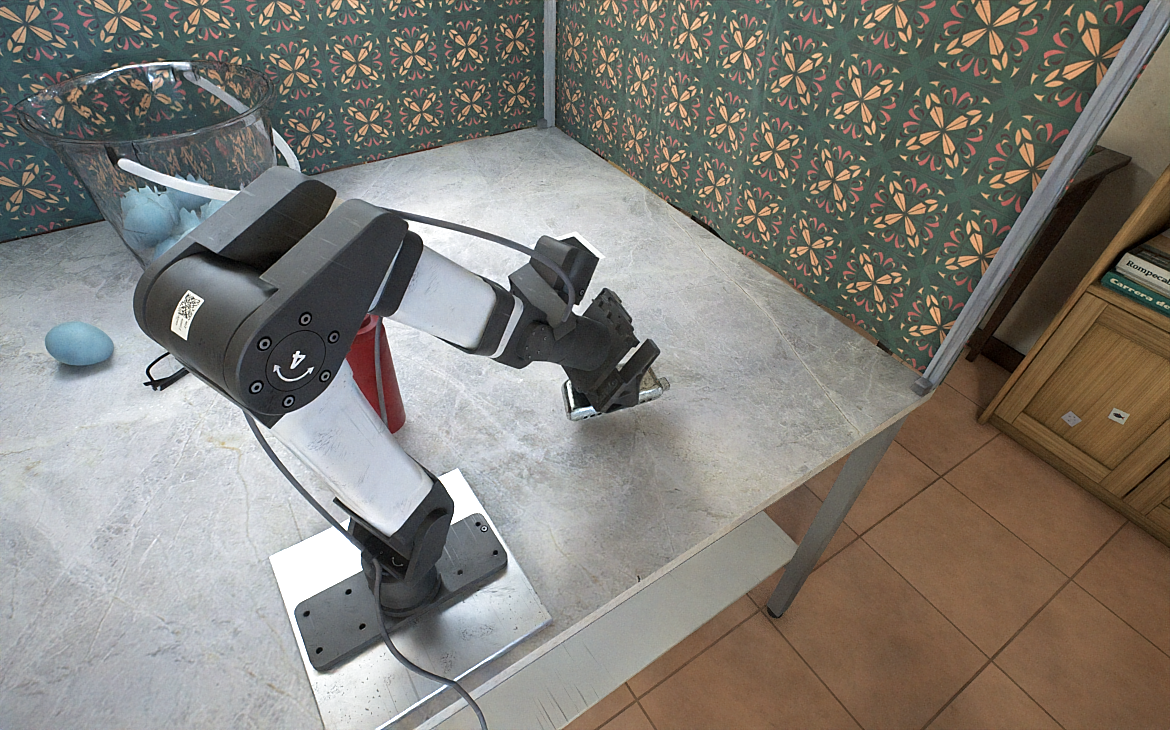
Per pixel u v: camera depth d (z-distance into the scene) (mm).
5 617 580
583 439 771
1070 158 627
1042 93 650
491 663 570
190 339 298
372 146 1286
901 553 1510
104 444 732
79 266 986
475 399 813
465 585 602
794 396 844
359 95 1212
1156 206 1371
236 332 285
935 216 798
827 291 983
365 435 416
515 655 576
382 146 1297
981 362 2051
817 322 968
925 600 1423
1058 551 1535
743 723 1216
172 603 597
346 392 377
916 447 1764
